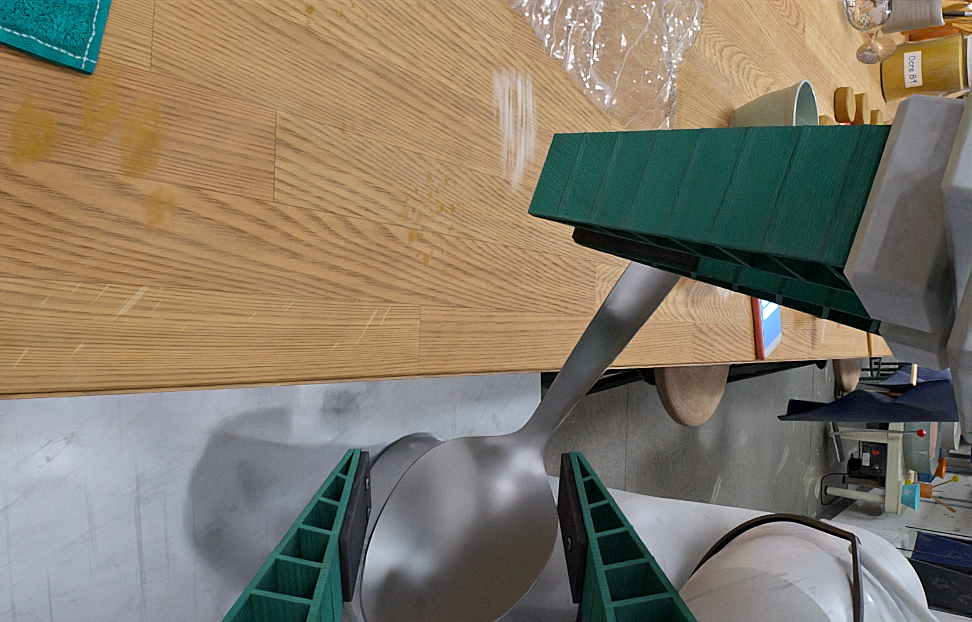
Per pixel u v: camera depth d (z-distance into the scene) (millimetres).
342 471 171
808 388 3933
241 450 499
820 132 112
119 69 287
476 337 468
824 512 4246
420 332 427
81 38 271
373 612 159
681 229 126
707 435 2851
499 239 483
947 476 5500
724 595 343
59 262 273
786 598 330
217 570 488
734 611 335
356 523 160
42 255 268
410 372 421
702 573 362
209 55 317
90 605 422
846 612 332
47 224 269
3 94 255
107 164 285
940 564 2876
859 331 1323
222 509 489
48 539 403
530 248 512
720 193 122
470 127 456
